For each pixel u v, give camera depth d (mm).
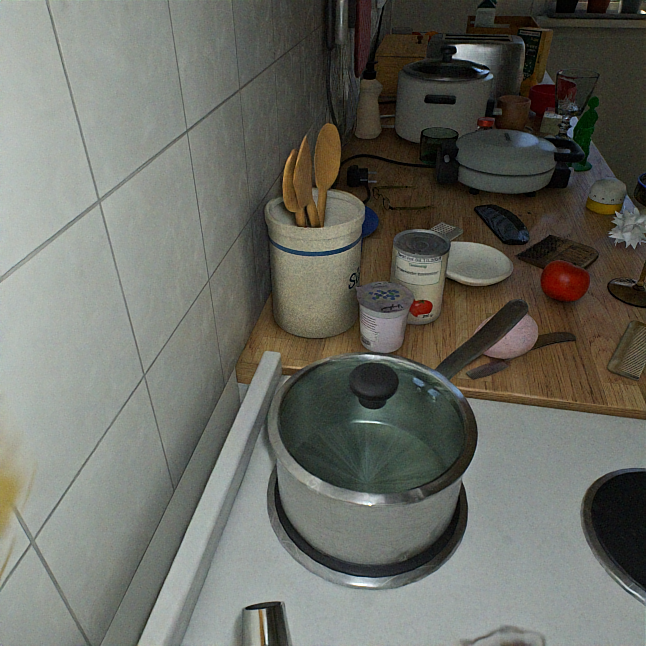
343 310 711
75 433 355
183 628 423
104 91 347
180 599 419
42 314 311
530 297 798
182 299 501
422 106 1270
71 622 374
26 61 278
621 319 752
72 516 362
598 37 2482
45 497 331
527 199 1080
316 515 443
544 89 1560
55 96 302
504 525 506
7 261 279
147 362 445
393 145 1353
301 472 426
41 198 299
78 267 339
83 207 338
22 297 293
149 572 512
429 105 1261
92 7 326
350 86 974
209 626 436
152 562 517
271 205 690
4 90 265
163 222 447
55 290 320
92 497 384
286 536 494
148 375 449
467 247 868
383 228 985
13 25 267
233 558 483
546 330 733
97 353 371
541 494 533
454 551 485
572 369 669
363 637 428
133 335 417
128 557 449
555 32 2503
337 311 705
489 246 856
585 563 475
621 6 2361
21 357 297
